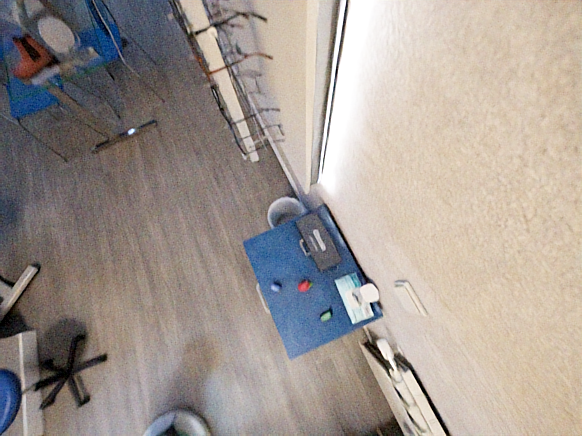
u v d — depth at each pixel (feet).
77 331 5.956
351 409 4.917
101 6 5.822
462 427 2.381
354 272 3.244
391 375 3.159
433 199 1.271
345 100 1.705
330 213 3.701
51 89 5.428
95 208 6.831
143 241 6.401
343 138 2.024
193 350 5.542
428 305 1.874
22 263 6.613
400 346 3.192
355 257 3.409
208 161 6.833
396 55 1.086
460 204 1.109
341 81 1.642
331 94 1.732
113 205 6.794
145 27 8.558
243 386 5.236
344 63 1.511
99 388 5.554
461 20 0.782
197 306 5.797
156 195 6.727
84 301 6.139
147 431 5.084
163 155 7.057
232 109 2.154
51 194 7.115
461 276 1.333
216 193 6.539
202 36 1.520
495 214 0.962
